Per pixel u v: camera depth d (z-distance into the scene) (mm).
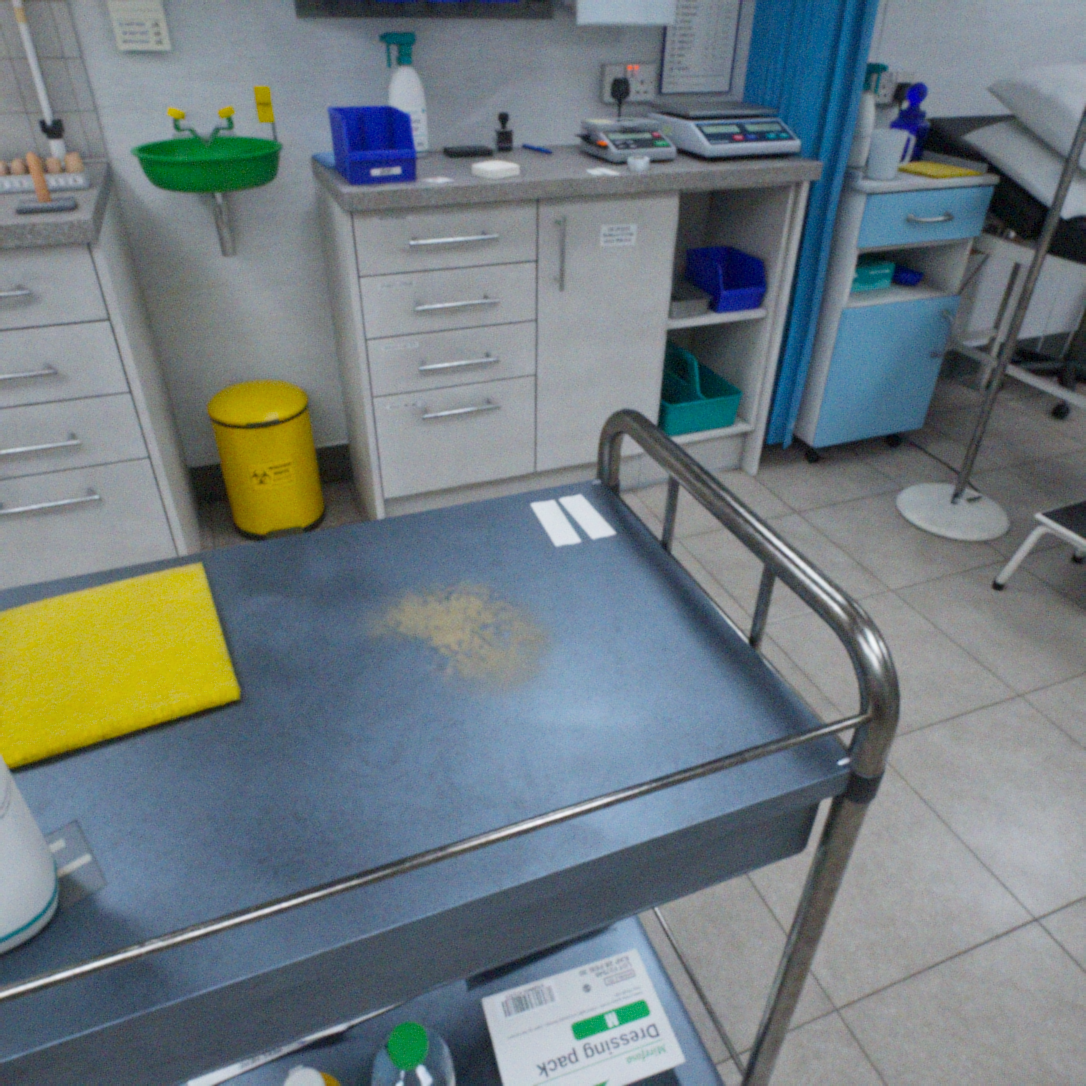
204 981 426
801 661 1819
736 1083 1110
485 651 643
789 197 2081
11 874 417
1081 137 1793
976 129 2452
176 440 2087
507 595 703
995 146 2259
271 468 2068
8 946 435
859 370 2395
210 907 460
